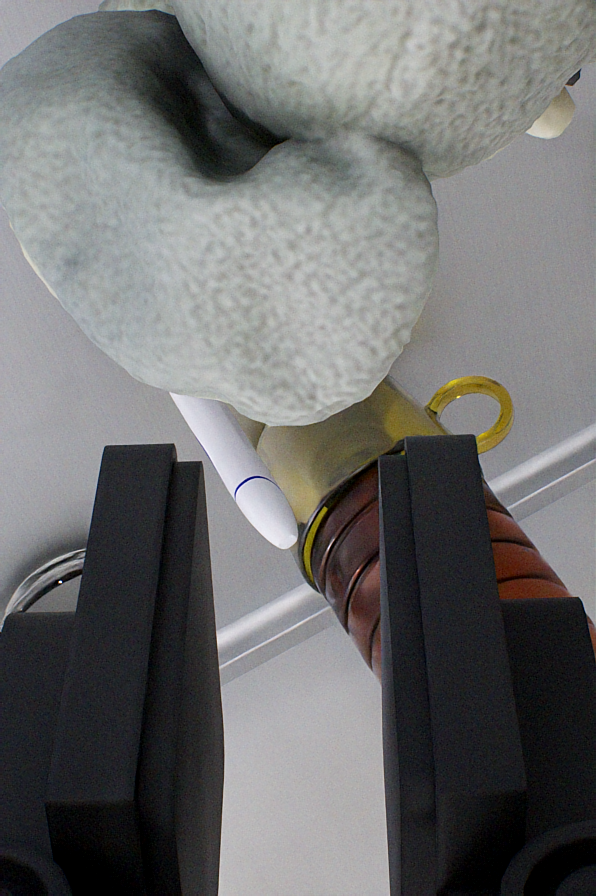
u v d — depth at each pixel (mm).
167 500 127
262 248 314
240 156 338
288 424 332
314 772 753
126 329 333
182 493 129
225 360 324
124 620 114
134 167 322
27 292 548
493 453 706
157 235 321
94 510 125
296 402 326
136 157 323
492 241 627
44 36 354
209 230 315
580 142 614
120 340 334
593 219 643
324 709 771
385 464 131
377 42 301
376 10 298
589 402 713
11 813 111
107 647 112
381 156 315
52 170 337
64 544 630
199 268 319
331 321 317
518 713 117
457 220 612
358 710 767
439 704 106
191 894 113
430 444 131
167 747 106
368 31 300
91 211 335
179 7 324
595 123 611
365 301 315
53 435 593
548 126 362
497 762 102
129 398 597
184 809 110
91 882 104
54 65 346
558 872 101
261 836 740
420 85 304
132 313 332
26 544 621
